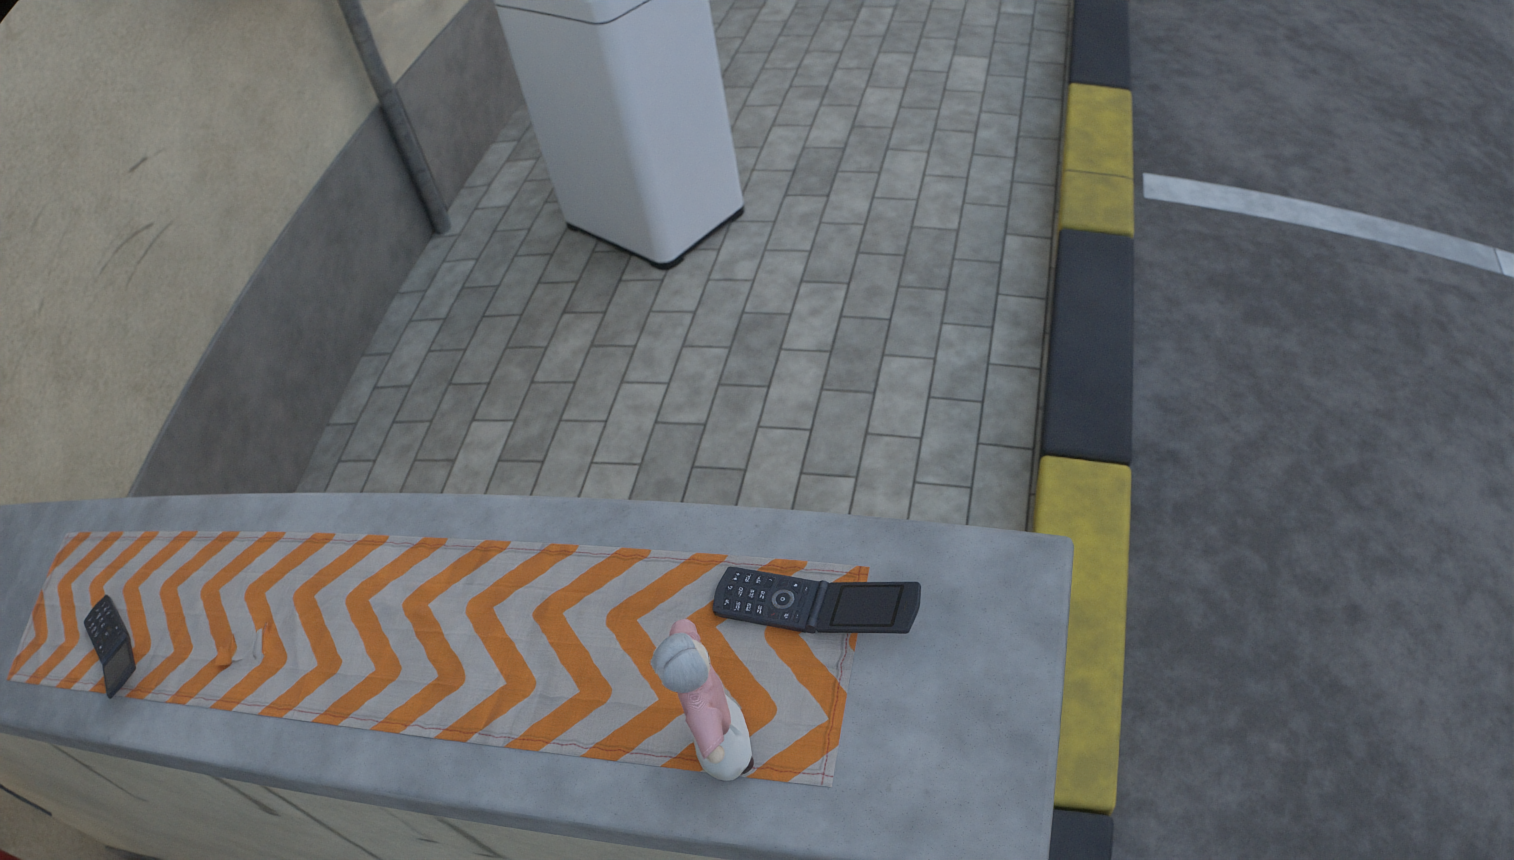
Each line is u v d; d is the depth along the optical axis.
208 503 0.724
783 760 0.631
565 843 0.754
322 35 1.457
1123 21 2.231
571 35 1.468
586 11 1.389
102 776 0.855
